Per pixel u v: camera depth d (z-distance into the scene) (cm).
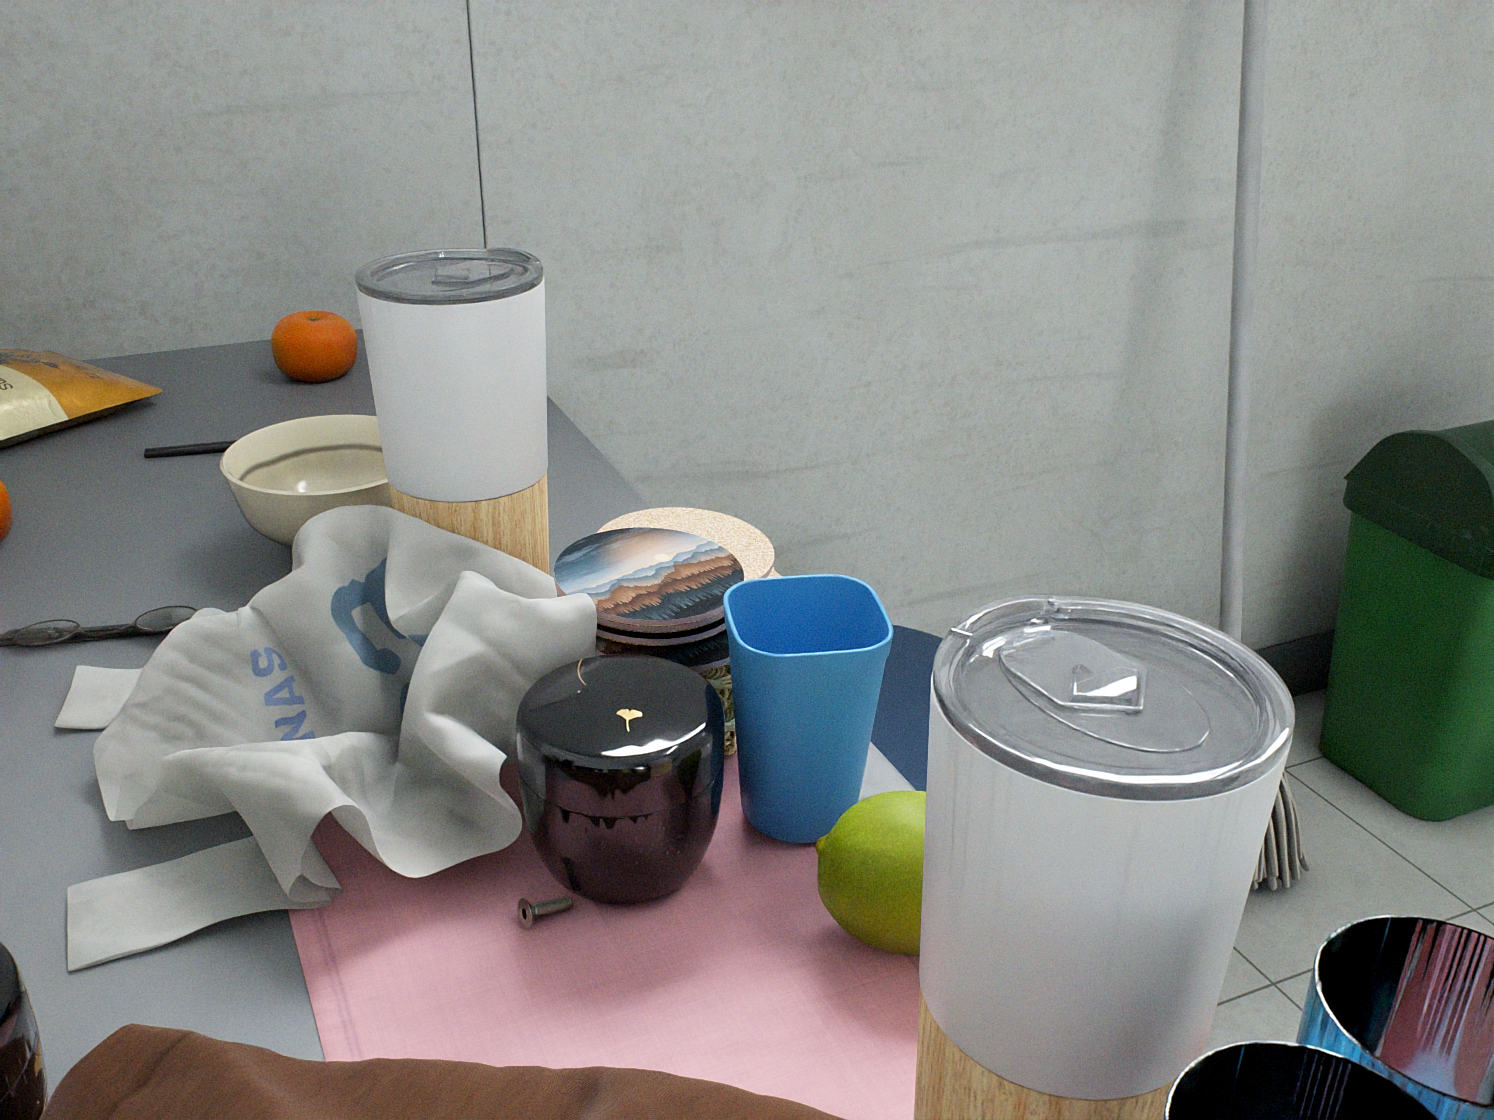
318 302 123.0
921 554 164.3
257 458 83.4
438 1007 51.0
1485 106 171.2
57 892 56.4
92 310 115.7
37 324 114.5
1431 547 166.2
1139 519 176.9
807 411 149.1
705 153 132.0
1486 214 179.3
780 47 130.7
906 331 150.0
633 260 133.5
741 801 60.3
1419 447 165.6
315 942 53.9
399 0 115.4
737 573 63.2
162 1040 46.7
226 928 54.6
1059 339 159.2
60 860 58.1
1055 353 159.8
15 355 100.5
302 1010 50.9
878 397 152.2
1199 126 154.6
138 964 52.9
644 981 52.3
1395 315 180.3
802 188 137.7
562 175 127.2
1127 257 158.2
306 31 113.5
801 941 54.2
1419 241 176.4
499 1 118.6
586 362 136.0
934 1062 39.8
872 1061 49.1
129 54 109.1
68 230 112.5
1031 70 142.8
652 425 142.0
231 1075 45.3
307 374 106.2
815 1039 49.9
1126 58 147.0
